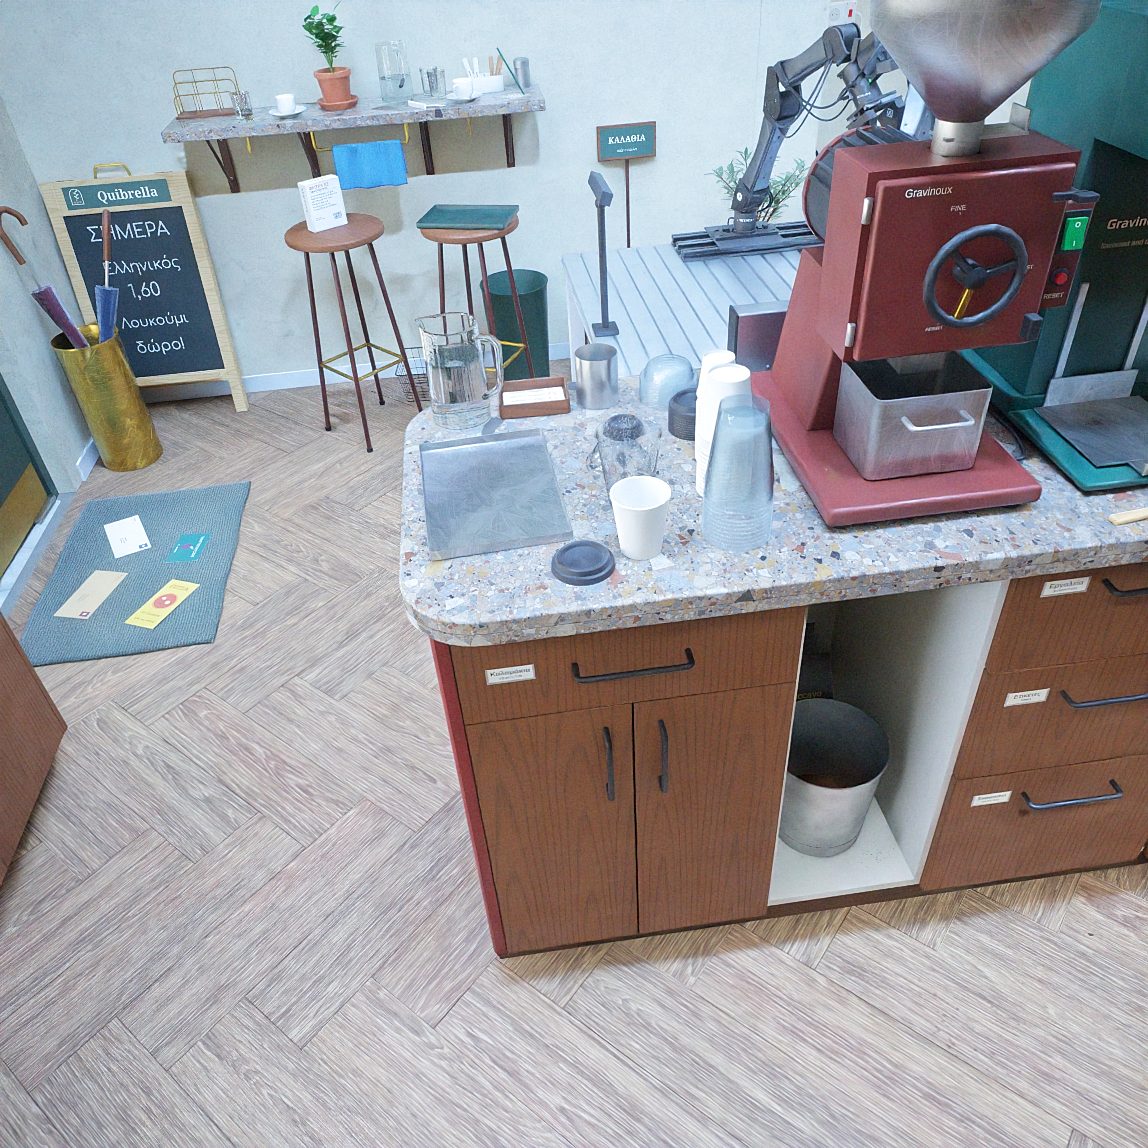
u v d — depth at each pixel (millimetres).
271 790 2179
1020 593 1310
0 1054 1725
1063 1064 1607
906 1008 1697
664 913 1698
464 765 1382
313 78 3190
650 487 1237
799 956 1785
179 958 1855
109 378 3180
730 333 1602
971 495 1245
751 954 1794
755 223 2656
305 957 1841
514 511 1342
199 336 3547
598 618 1178
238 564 2896
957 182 1041
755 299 2406
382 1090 1635
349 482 3242
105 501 3216
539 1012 1728
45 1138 1606
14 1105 1652
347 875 1984
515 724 1342
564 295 3772
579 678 1257
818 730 1867
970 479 1271
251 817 2121
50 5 2975
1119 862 1886
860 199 1072
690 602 1181
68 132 3197
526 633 1178
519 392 1608
